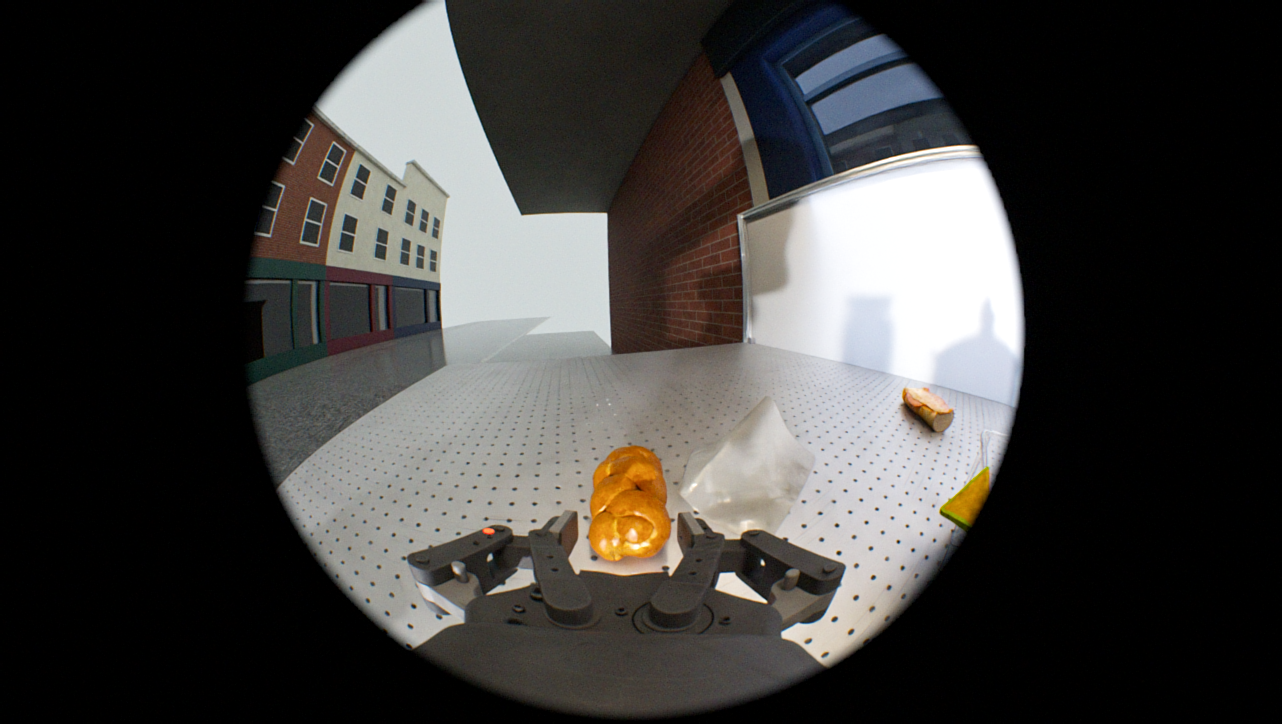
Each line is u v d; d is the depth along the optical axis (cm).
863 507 11.6
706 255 157.6
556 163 288.0
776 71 58.7
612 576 5.4
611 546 12.7
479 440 30.4
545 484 22.9
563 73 121.3
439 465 22.1
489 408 42.6
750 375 60.0
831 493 15.7
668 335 232.4
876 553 5.6
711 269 153.7
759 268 98.6
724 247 136.9
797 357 73.9
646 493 16.4
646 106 180.5
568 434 35.0
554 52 92.5
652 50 100.0
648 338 291.4
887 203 35.3
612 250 477.2
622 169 325.1
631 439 33.6
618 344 469.4
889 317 42.7
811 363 64.7
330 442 13.9
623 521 13.9
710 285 156.8
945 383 22.0
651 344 282.1
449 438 29.2
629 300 368.0
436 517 13.6
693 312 182.5
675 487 22.7
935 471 7.8
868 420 26.2
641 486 17.9
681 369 70.4
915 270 31.7
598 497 16.9
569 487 22.8
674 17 59.4
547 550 5.9
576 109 178.2
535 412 42.5
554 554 5.7
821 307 68.8
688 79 126.8
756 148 92.2
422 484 17.5
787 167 78.1
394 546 7.1
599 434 35.2
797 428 30.7
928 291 28.2
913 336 34.4
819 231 64.4
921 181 20.0
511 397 49.4
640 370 71.2
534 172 302.8
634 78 137.2
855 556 6.9
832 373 52.5
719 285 146.7
